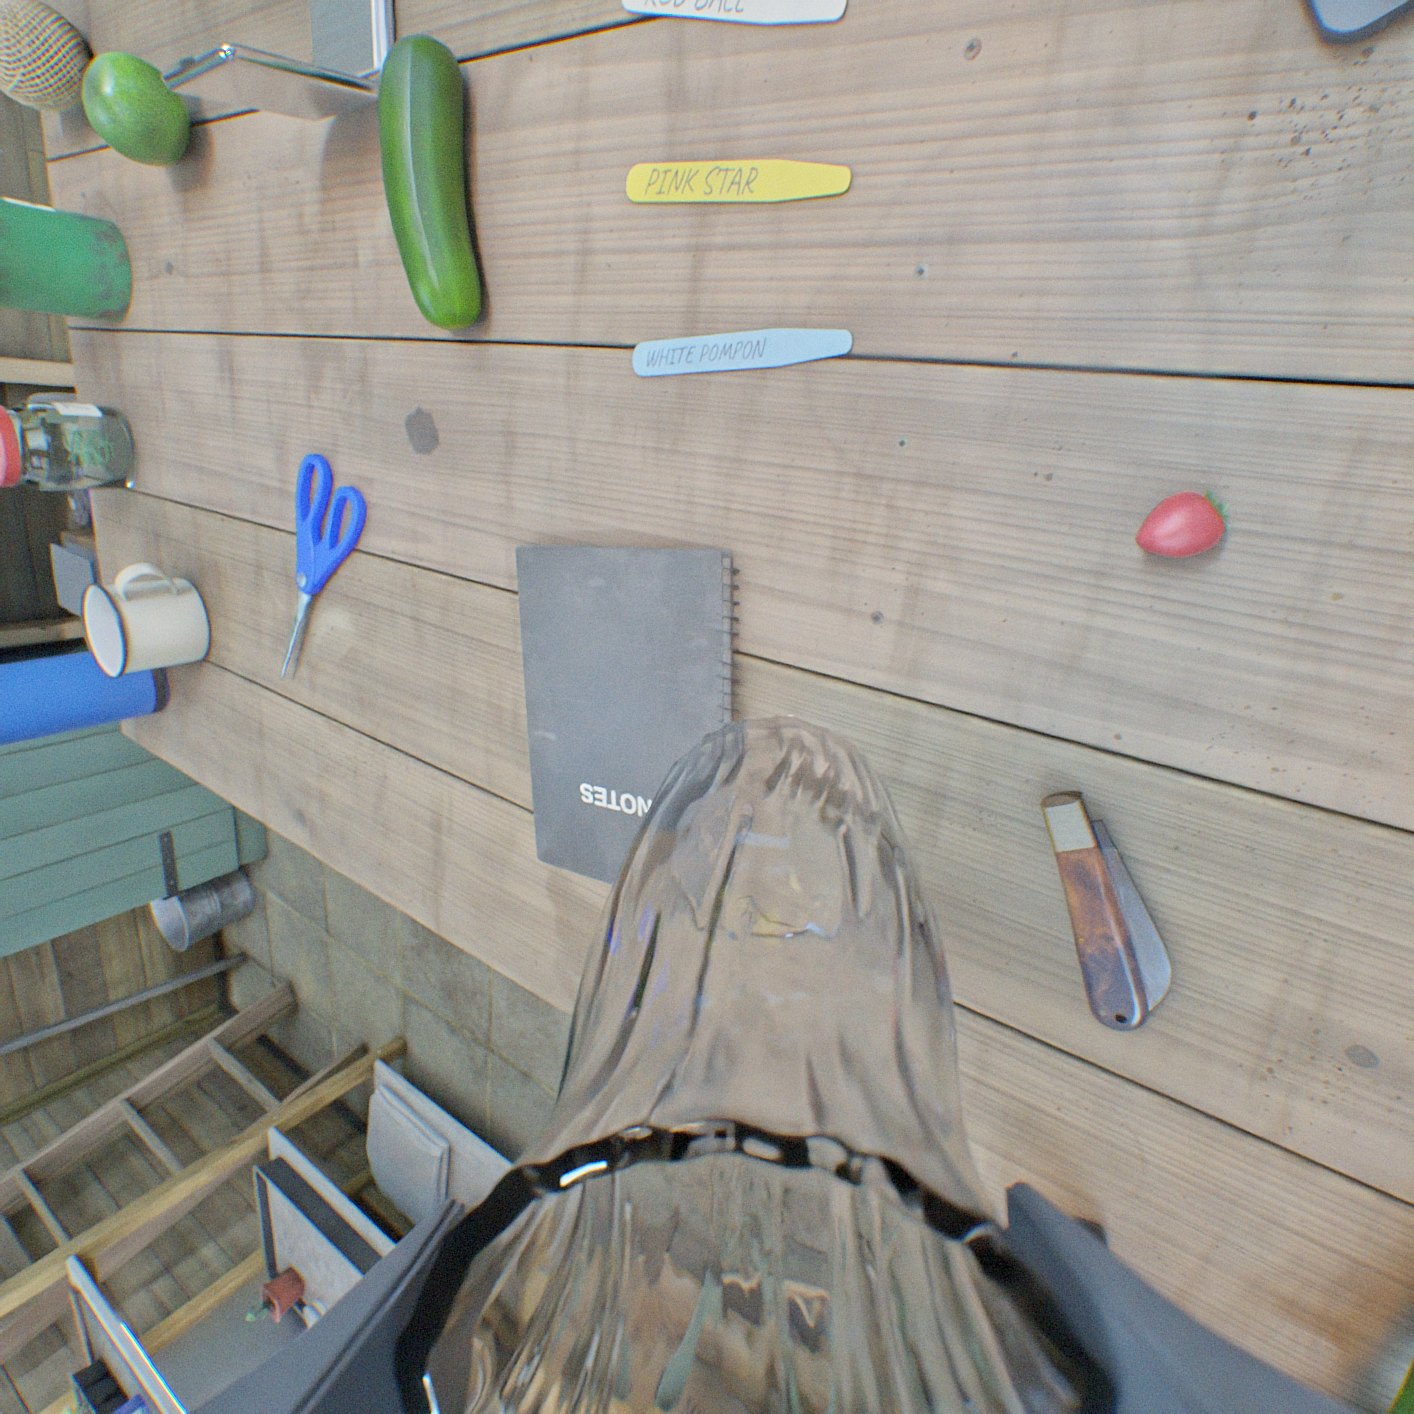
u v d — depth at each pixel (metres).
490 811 0.591
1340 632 0.289
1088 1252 0.082
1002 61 0.311
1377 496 0.276
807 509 0.399
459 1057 2.176
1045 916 0.374
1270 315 0.282
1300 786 0.306
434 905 0.660
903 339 0.355
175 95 0.579
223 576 0.744
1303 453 0.285
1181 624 0.318
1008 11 0.306
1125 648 0.331
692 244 0.403
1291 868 0.314
